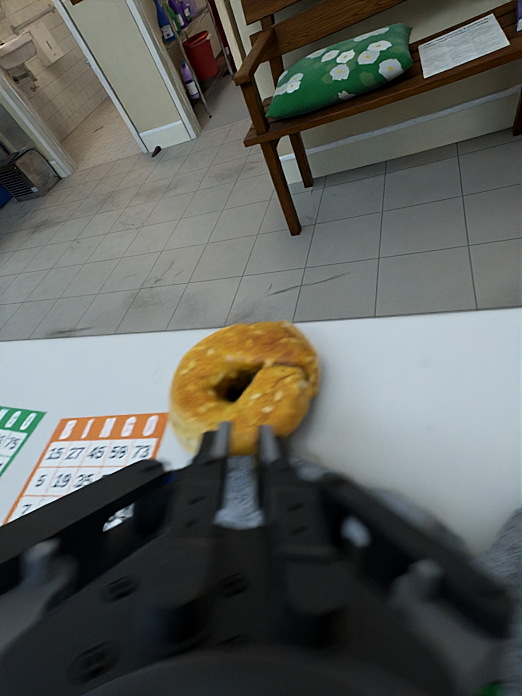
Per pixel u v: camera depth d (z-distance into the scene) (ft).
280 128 4.400
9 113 10.661
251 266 5.500
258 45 4.461
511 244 4.054
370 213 5.273
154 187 8.818
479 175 4.939
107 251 7.544
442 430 0.725
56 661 0.204
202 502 0.314
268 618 0.238
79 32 8.718
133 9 8.091
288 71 4.422
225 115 10.201
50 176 11.583
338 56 4.027
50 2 15.246
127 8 8.137
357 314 4.198
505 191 4.586
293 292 4.812
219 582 0.260
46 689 0.192
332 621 0.220
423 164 5.542
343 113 4.102
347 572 0.285
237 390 0.964
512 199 4.462
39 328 6.532
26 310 7.123
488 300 3.719
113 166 10.896
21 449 1.113
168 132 9.962
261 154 7.840
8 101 10.360
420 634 0.245
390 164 5.860
